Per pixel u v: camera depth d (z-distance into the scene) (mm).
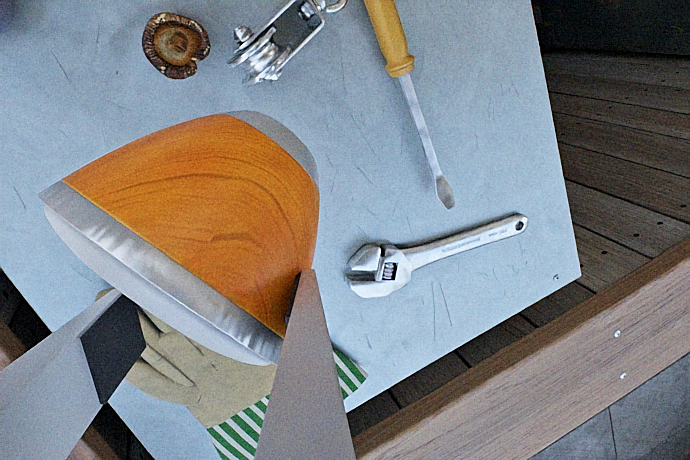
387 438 579
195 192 150
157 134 169
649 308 648
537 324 669
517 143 521
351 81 442
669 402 2540
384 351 554
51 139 381
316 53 424
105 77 379
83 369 145
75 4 357
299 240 170
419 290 542
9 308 480
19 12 348
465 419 602
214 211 150
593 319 621
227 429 481
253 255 153
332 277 501
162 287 136
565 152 1028
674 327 680
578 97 1238
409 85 443
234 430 483
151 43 361
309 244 178
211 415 470
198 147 161
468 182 517
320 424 96
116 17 369
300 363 116
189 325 146
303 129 442
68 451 134
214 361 451
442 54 462
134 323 174
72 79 372
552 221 572
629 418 2465
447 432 599
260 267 155
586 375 650
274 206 162
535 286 596
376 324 538
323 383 108
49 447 126
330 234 485
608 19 1312
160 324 424
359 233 495
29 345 485
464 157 506
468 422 606
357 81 444
